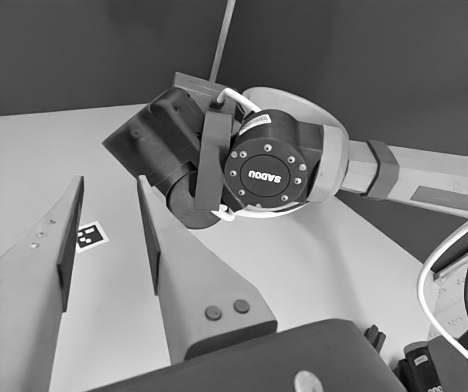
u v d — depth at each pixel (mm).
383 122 754
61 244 87
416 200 171
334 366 56
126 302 458
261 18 915
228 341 67
